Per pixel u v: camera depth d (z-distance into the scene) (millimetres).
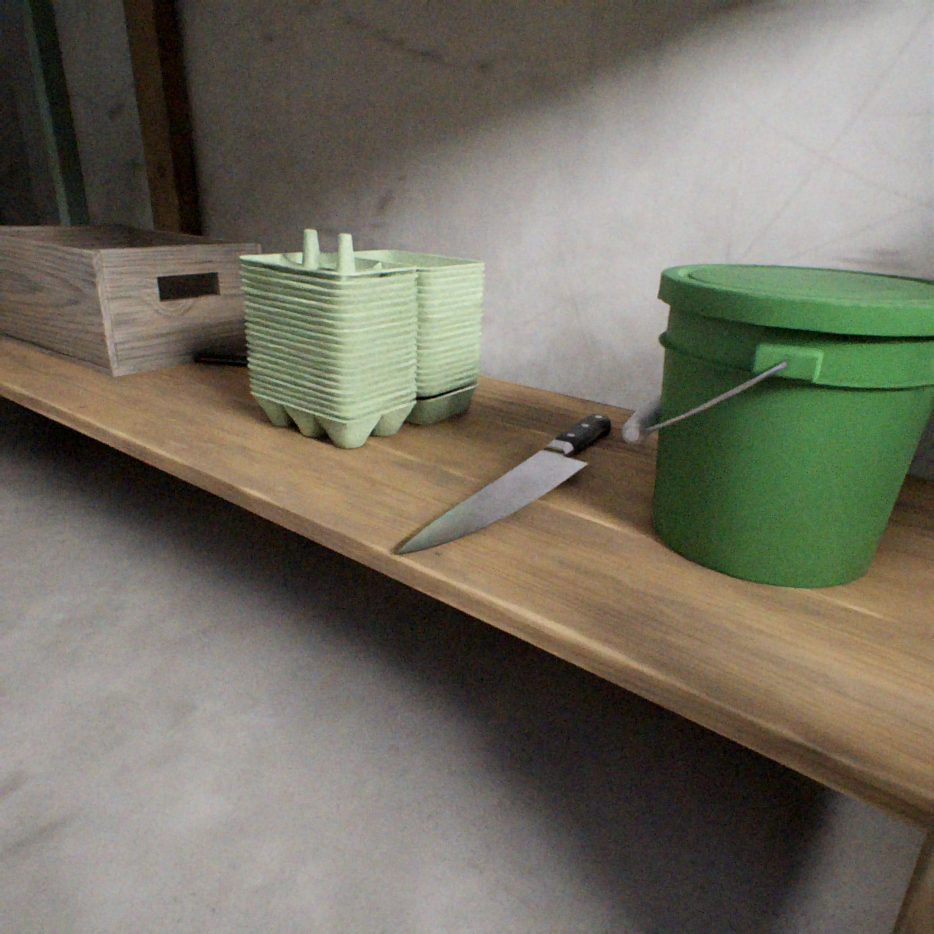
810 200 718
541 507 585
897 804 330
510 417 803
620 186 831
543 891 488
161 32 1199
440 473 643
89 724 615
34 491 1035
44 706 633
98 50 1379
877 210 687
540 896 484
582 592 466
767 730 360
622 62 792
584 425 730
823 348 412
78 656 697
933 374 430
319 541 550
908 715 371
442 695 663
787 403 431
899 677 400
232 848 509
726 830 540
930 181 658
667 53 762
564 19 818
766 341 424
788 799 570
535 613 441
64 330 917
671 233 810
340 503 576
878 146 674
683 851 522
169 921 460
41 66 1242
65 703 637
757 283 458
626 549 523
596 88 817
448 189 978
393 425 717
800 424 433
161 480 1088
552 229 899
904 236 680
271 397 715
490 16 872
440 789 563
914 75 645
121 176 1454
